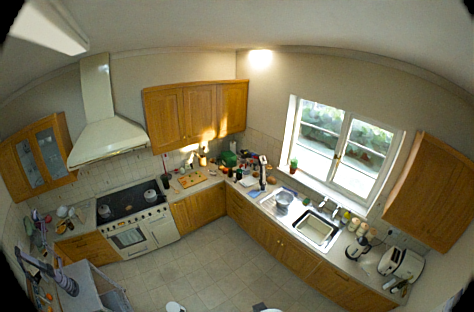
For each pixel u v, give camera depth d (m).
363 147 1.456
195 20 0.757
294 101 1.910
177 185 2.062
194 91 1.814
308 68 1.525
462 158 0.347
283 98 1.898
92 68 1.002
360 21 0.460
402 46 0.491
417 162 0.697
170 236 1.991
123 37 0.787
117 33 0.657
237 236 2.378
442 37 0.151
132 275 1.461
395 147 1.139
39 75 0.556
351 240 1.310
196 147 2.490
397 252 0.862
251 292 1.547
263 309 0.933
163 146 1.812
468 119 0.340
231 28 0.992
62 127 0.982
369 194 1.465
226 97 2.135
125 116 1.637
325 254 1.217
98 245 1.263
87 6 0.218
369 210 1.334
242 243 2.262
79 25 0.312
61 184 1.015
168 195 1.874
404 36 0.370
